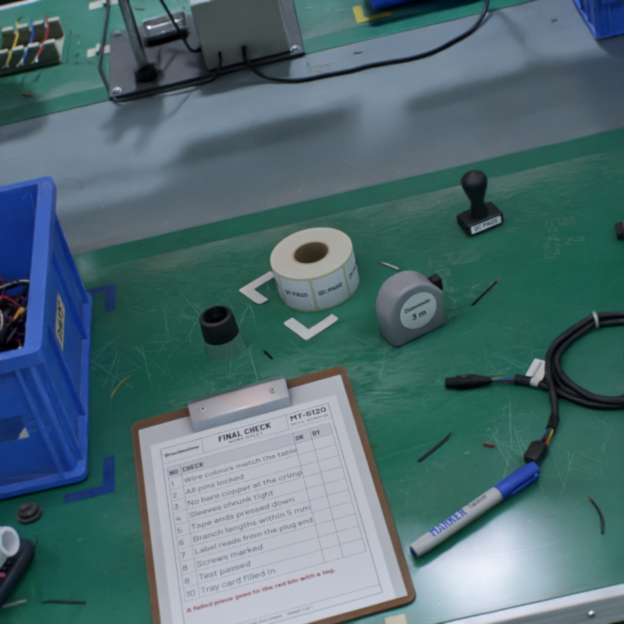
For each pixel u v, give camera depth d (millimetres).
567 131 1705
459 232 1589
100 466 1405
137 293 1619
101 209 1774
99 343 1560
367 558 1239
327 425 1380
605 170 1626
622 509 1231
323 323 1509
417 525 1263
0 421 1339
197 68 1999
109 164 1855
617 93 1749
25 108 2020
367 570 1228
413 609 1191
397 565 1226
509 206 1609
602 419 1320
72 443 1382
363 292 1538
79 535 1336
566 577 1186
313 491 1315
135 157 1856
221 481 1349
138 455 1402
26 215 1539
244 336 1520
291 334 1507
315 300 1520
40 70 2103
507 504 1261
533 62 1846
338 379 1430
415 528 1261
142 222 1733
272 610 1214
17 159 1913
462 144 1728
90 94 2014
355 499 1296
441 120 1780
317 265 1516
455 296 1502
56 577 1300
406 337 1452
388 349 1457
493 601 1181
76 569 1303
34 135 1955
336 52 1970
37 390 1322
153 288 1620
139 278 1641
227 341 1483
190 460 1380
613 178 1611
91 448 1428
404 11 2023
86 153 1889
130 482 1378
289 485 1327
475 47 1906
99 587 1280
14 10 2287
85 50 2125
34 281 1372
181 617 1228
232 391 1427
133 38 1964
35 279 1374
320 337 1493
